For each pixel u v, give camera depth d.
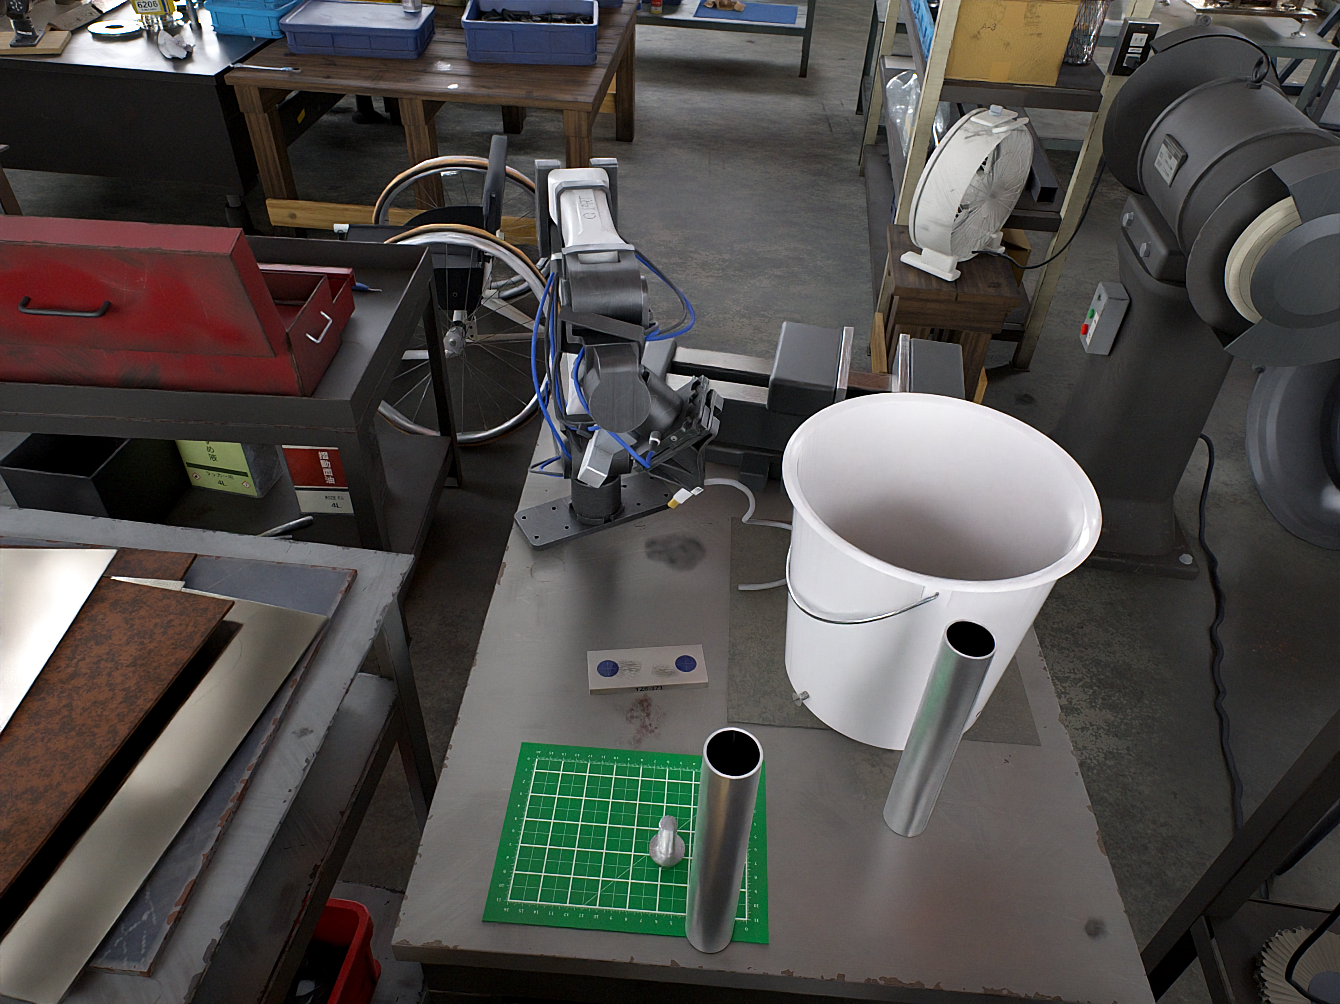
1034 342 2.995
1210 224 1.654
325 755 1.040
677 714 0.949
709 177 4.241
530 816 0.853
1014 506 0.932
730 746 0.646
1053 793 0.897
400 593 1.988
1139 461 2.227
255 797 0.792
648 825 0.851
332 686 0.883
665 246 3.677
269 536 2.098
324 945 1.343
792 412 1.180
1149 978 1.489
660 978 0.775
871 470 0.980
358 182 4.035
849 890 0.814
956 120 3.211
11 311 1.506
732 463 1.263
